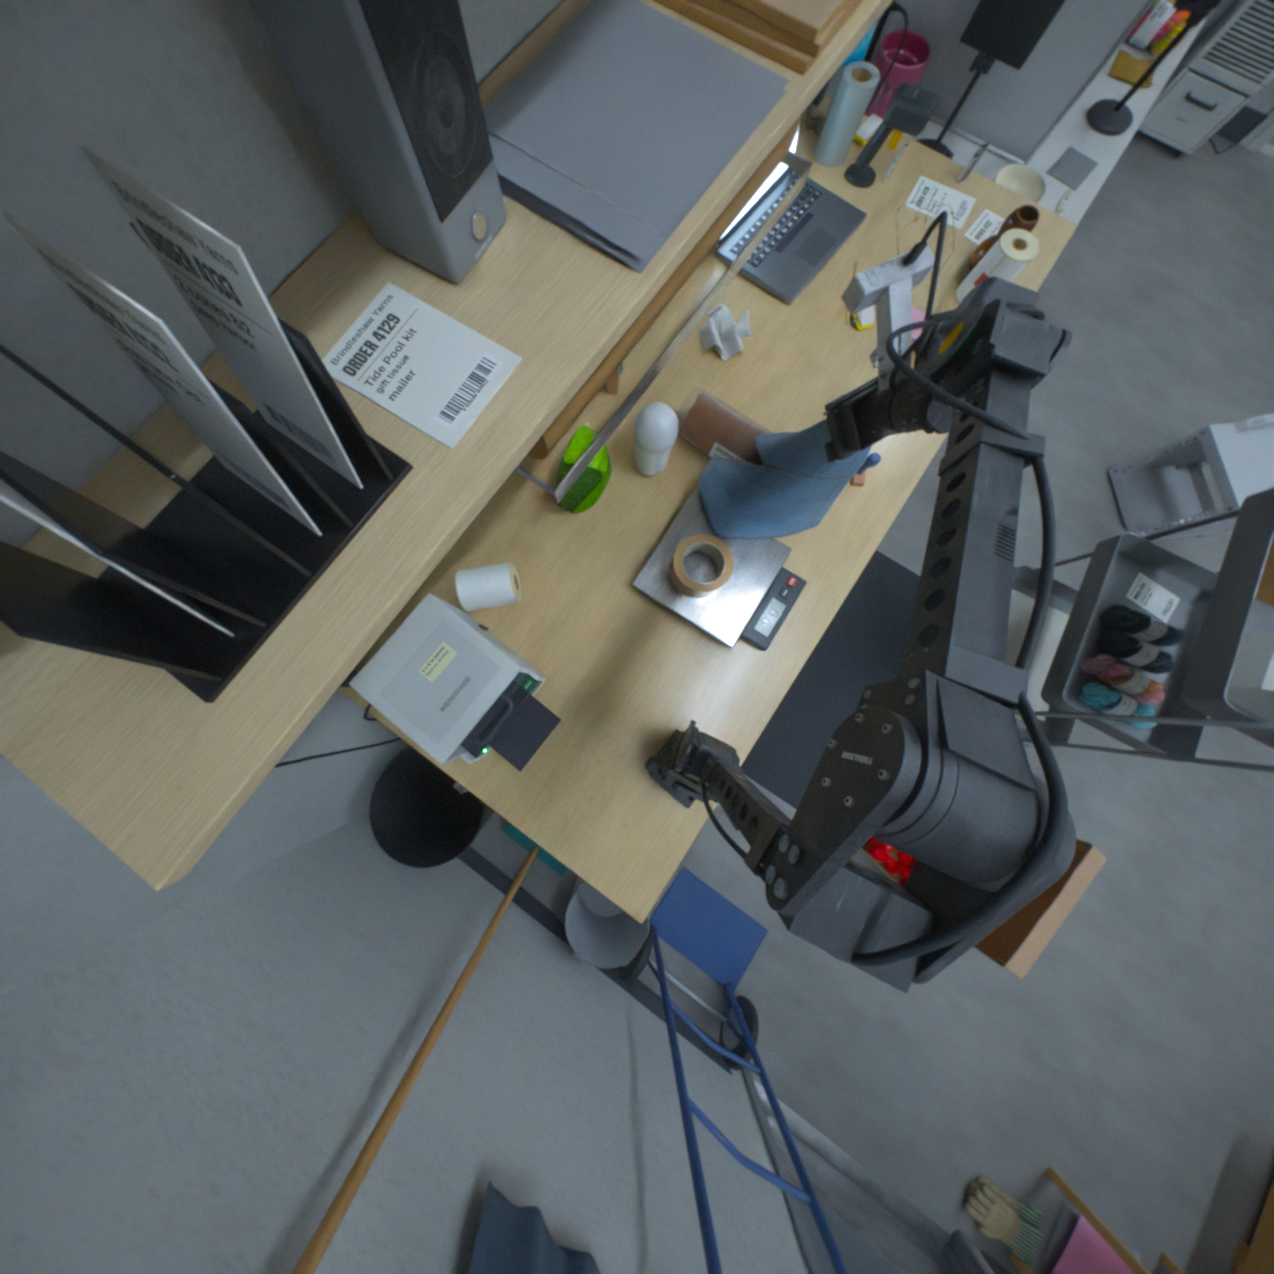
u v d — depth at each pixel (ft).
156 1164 1.636
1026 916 3.954
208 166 0.923
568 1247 2.222
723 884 4.972
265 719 0.931
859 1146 4.532
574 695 2.431
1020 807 0.549
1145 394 6.092
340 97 0.804
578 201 1.116
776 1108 3.329
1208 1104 4.603
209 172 0.929
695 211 1.168
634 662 2.464
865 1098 4.607
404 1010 2.792
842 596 2.534
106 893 1.937
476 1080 2.685
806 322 2.860
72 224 0.821
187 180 0.909
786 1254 2.972
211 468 1.013
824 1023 4.729
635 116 1.158
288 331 0.671
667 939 4.846
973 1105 4.598
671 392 2.767
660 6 1.300
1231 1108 4.597
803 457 1.986
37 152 0.747
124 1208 1.510
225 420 0.710
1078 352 6.209
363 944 3.030
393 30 0.713
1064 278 6.430
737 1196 3.136
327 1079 2.208
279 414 0.940
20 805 1.382
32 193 0.766
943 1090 4.621
